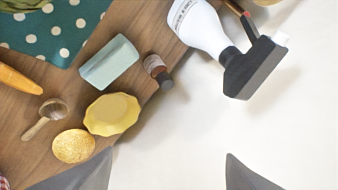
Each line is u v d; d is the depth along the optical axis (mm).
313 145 395
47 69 484
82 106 556
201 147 517
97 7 454
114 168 663
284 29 471
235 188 163
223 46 410
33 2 321
